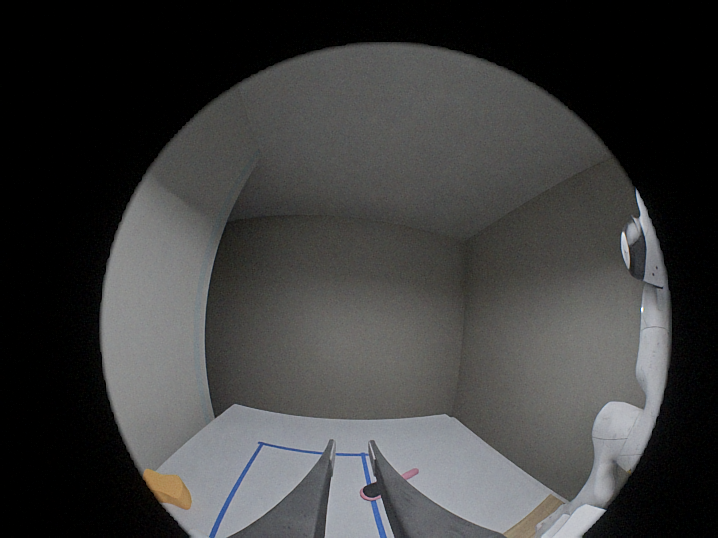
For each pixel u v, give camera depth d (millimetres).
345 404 1750
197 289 547
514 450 961
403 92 291
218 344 1425
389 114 473
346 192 1289
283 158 743
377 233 1789
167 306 337
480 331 1707
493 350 1488
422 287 1903
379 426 808
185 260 408
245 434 497
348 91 272
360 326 1773
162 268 263
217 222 562
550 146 279
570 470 386
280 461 428
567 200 535
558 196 601
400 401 1874
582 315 620
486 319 1624
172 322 380
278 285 1587
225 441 395
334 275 1708
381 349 1820
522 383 1089
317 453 531
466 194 1141
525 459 816
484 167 774
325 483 57
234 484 232
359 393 1780
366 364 1791
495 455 517
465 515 256
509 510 218
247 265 1493
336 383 1729
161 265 252
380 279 1806
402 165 937
